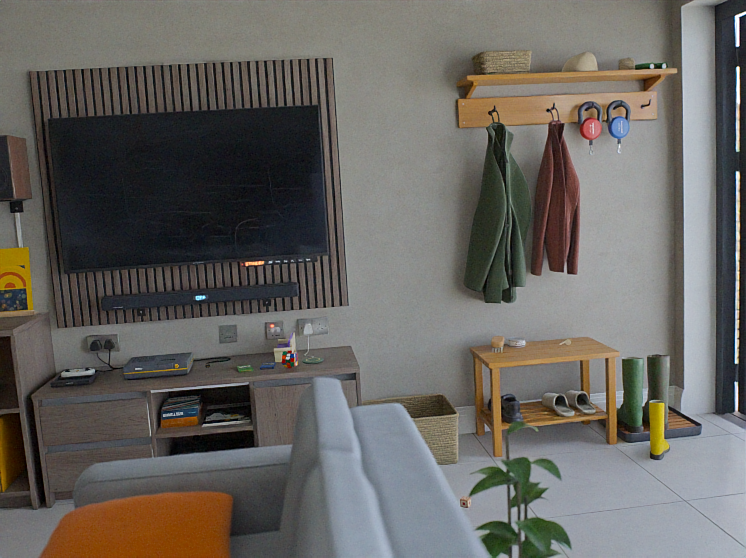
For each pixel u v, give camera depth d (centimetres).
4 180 303.5
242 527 182.8
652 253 368.3
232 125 325.0
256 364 326.7
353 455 124.9
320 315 351.2
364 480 114.0
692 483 290.1
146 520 154.8
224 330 345.6
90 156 319.1
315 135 330.0
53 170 318.1
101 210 322.4
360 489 108.9
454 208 352.9
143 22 325.1
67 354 338.7
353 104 341.0
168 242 327.7
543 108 350.3
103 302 325.0
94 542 145.5
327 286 346.9
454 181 351.3
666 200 365.8
